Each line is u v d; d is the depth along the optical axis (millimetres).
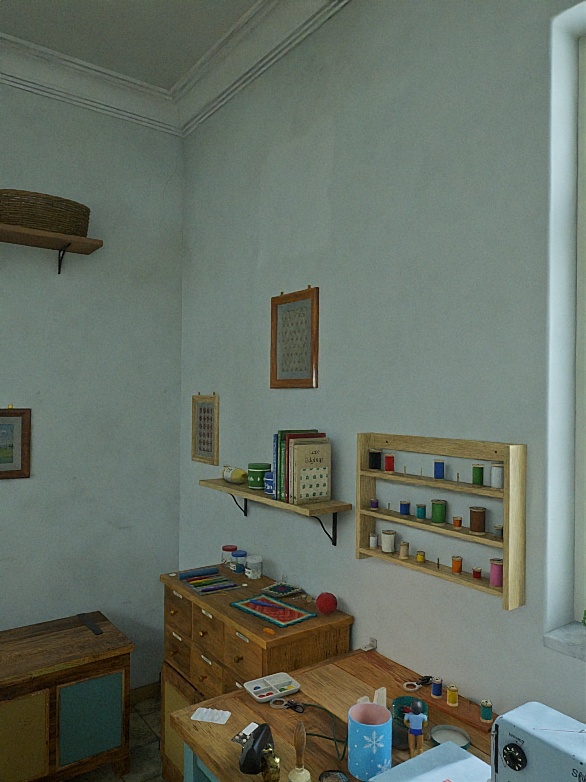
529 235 1471
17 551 2641
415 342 1776
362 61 1984
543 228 1440
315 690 1616
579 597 1487
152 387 3025
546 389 1431
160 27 2410
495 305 1549
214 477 2805
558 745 888
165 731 2309
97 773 2407
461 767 1168
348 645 1966
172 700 2260
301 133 2264
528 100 1477
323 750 1342
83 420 2815
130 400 2954
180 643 2253
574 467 1502
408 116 1810
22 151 2649
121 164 2923
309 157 2220
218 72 2667
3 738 2123
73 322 2786
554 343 1443
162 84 2851
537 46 1459
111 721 2360
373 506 1843
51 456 2728
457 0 1662
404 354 1812
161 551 3057
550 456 1433
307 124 2233
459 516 1636
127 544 2947
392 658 1839
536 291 1454
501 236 1537
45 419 2711
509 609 1426
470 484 1578
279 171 2384
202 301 2929
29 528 2671
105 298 2877
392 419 1851
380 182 1907
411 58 1802
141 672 2994
